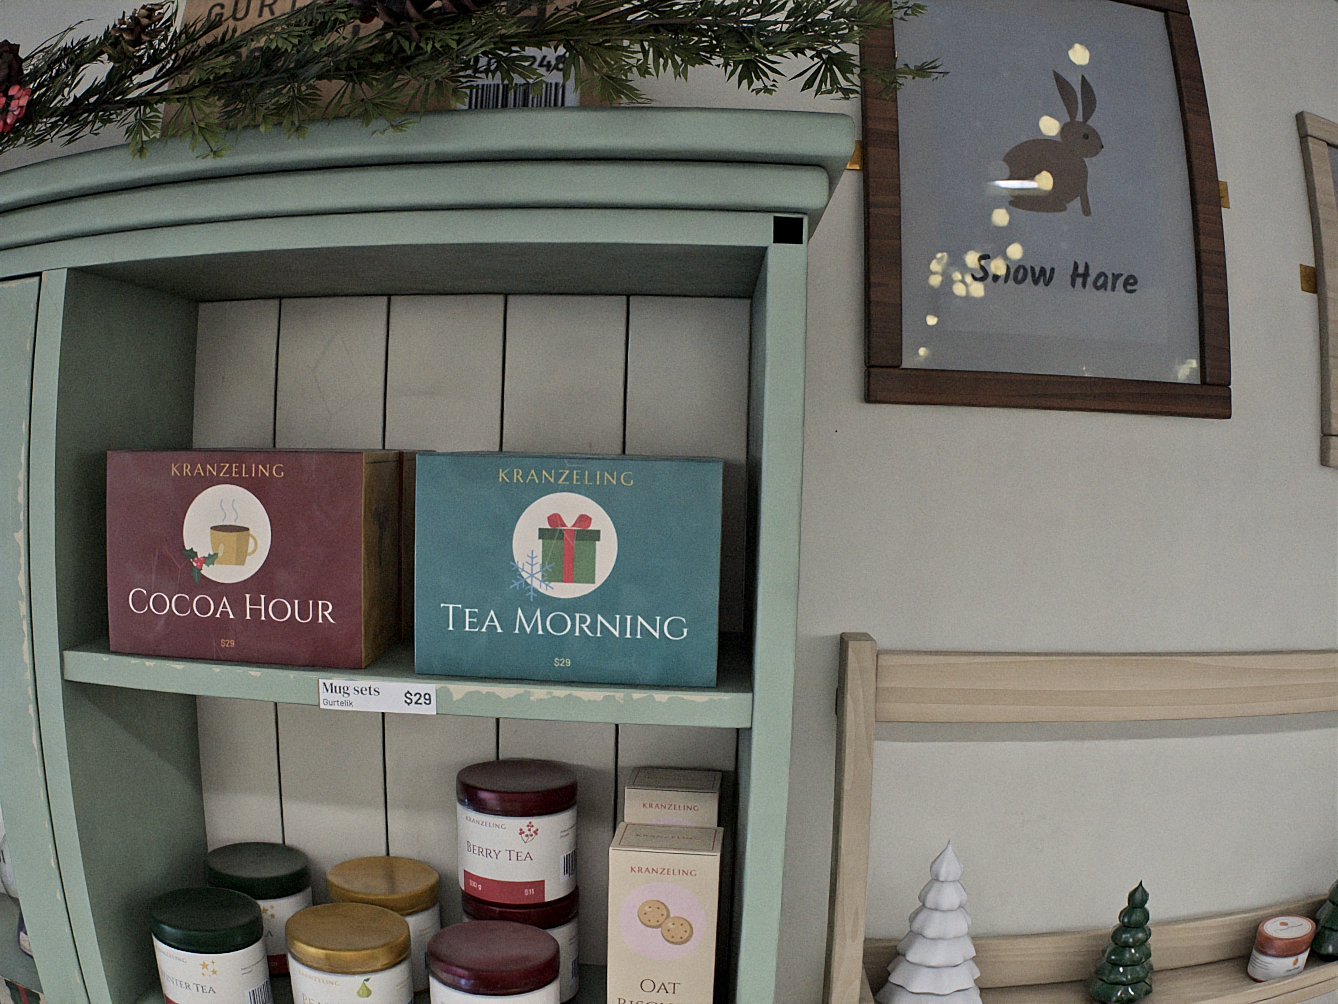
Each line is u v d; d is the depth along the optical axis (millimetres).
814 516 864
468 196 602
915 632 867
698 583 638
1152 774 866
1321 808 861
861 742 803
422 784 864
